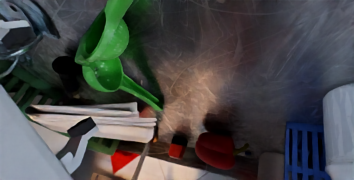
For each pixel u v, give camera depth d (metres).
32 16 0.250
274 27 0.159
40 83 0.489
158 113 0.435
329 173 0.175
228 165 0.366
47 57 0.357
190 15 0.175
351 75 0.177
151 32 0.210
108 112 0.360
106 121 0.378
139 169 0.476
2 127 0.110
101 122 0.375
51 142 0.624
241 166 0.514
